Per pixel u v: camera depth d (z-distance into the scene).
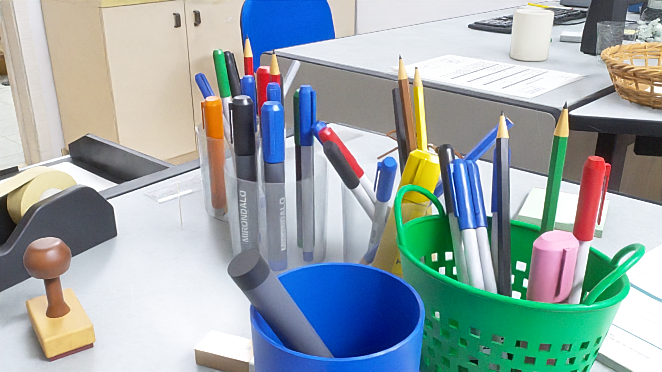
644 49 1.126
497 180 0.407
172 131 2.679
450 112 1.095
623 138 1.001
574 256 0.339
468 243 0.396
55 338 0.412
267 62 1.396
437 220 0.424
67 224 0.533
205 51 2.705
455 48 1.439
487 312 0.340
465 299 0.345
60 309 0.432
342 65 1.269
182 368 0.411
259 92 0.589
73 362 0.417
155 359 0.420
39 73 2.651
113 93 2.423
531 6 2.100
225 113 0.633
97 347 0.431
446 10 3.068
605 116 0.942
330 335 0.351
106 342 0.437
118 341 0.438
